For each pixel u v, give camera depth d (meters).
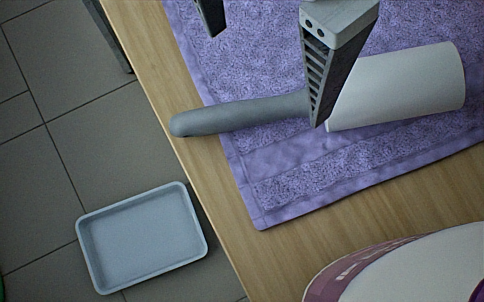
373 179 0.447
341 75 0.316
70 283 1.315
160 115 0.464
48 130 1.397
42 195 1.360
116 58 1.433
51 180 1.368
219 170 0.454
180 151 0.457
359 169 0.448
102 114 1.402
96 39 1.445
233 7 0.480
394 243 0.315
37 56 1.437
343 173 0.448
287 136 0.455
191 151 0.457
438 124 0.456
